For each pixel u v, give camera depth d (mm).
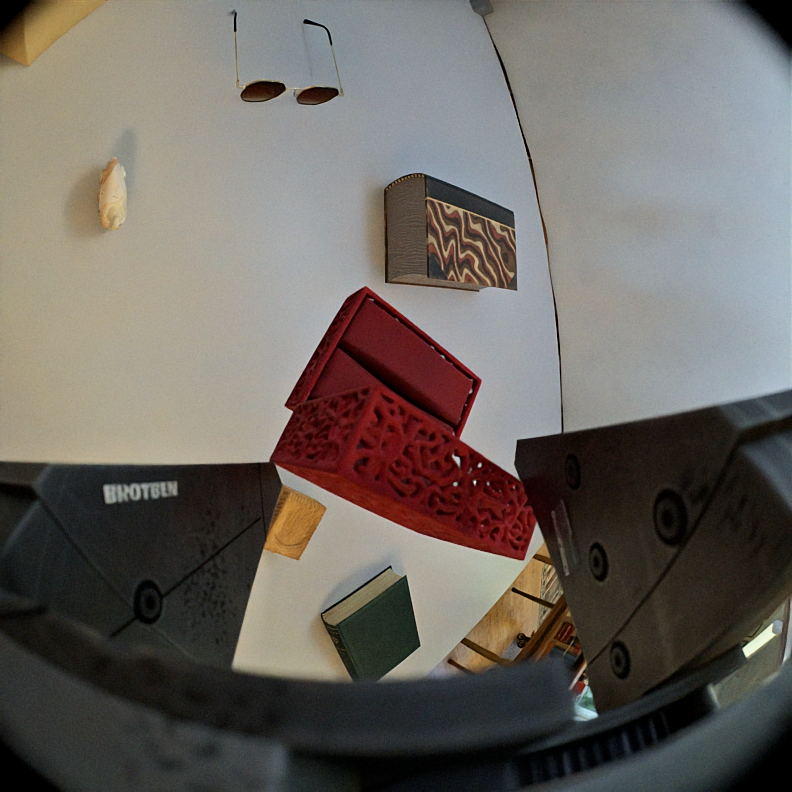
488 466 107
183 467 68
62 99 167
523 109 623
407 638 533
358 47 364
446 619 671
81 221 221
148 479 56
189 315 307
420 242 407
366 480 84
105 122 207
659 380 669
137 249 263
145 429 291
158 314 287
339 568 464
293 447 115
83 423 249
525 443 109
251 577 90
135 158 239
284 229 357
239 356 347
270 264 354
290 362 386
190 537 66
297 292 379
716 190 421
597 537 61
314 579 438
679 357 618
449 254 420
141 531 51
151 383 291
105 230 238
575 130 571
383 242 446
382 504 106
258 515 102
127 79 204
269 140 324
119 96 206
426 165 477
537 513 99
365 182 414
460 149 522
